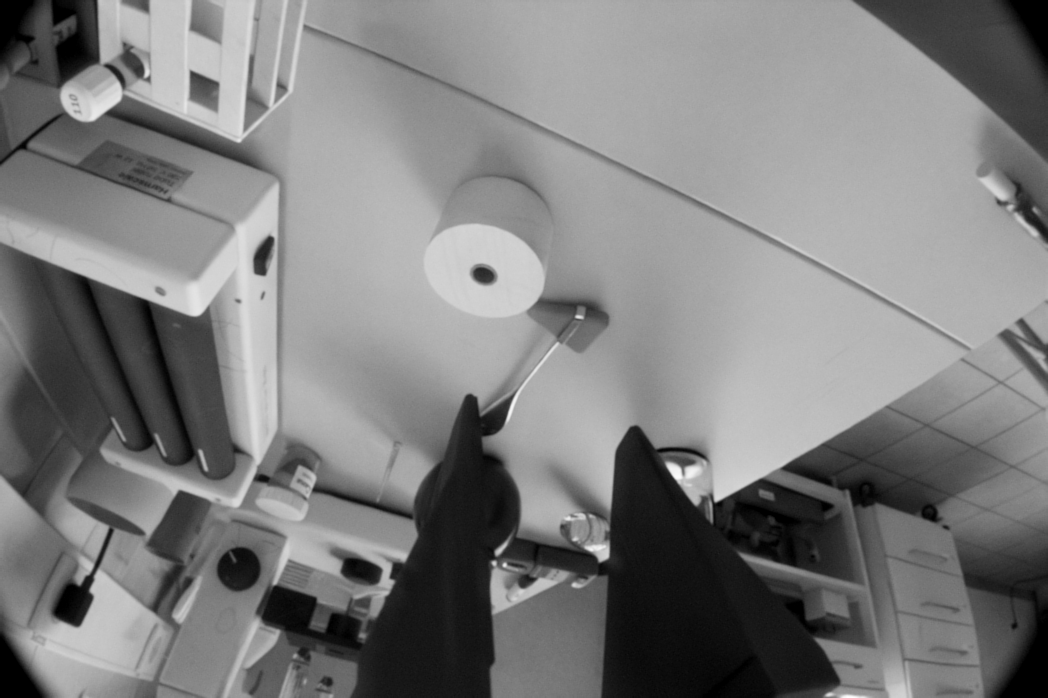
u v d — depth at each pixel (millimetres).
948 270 252
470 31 206
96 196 216
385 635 78
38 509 448
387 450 499
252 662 964
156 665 897
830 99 202
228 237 232
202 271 218
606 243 277
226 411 384
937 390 1602
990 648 2460
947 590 1834
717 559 118
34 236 202
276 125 251
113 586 603
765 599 112
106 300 244
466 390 402
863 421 1781
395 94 231
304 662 534
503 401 395
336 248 309
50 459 451
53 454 454
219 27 194
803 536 1895
